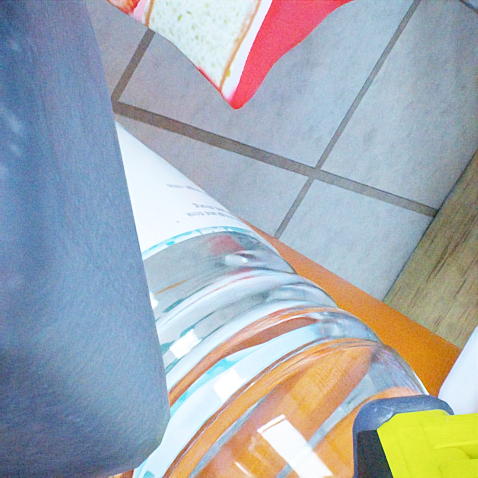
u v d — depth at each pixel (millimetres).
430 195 499
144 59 361
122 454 54
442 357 343
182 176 265
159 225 241
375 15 418
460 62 464
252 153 414
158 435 56
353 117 439
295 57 403
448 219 504
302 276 367
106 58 351
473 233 497
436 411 186
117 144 61
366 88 436
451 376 314
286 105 413
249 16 287
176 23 301
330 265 479
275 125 414
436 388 324
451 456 176
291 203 442
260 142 414
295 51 401
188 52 300
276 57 294
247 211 428
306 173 439
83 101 53
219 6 293
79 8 59
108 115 60
